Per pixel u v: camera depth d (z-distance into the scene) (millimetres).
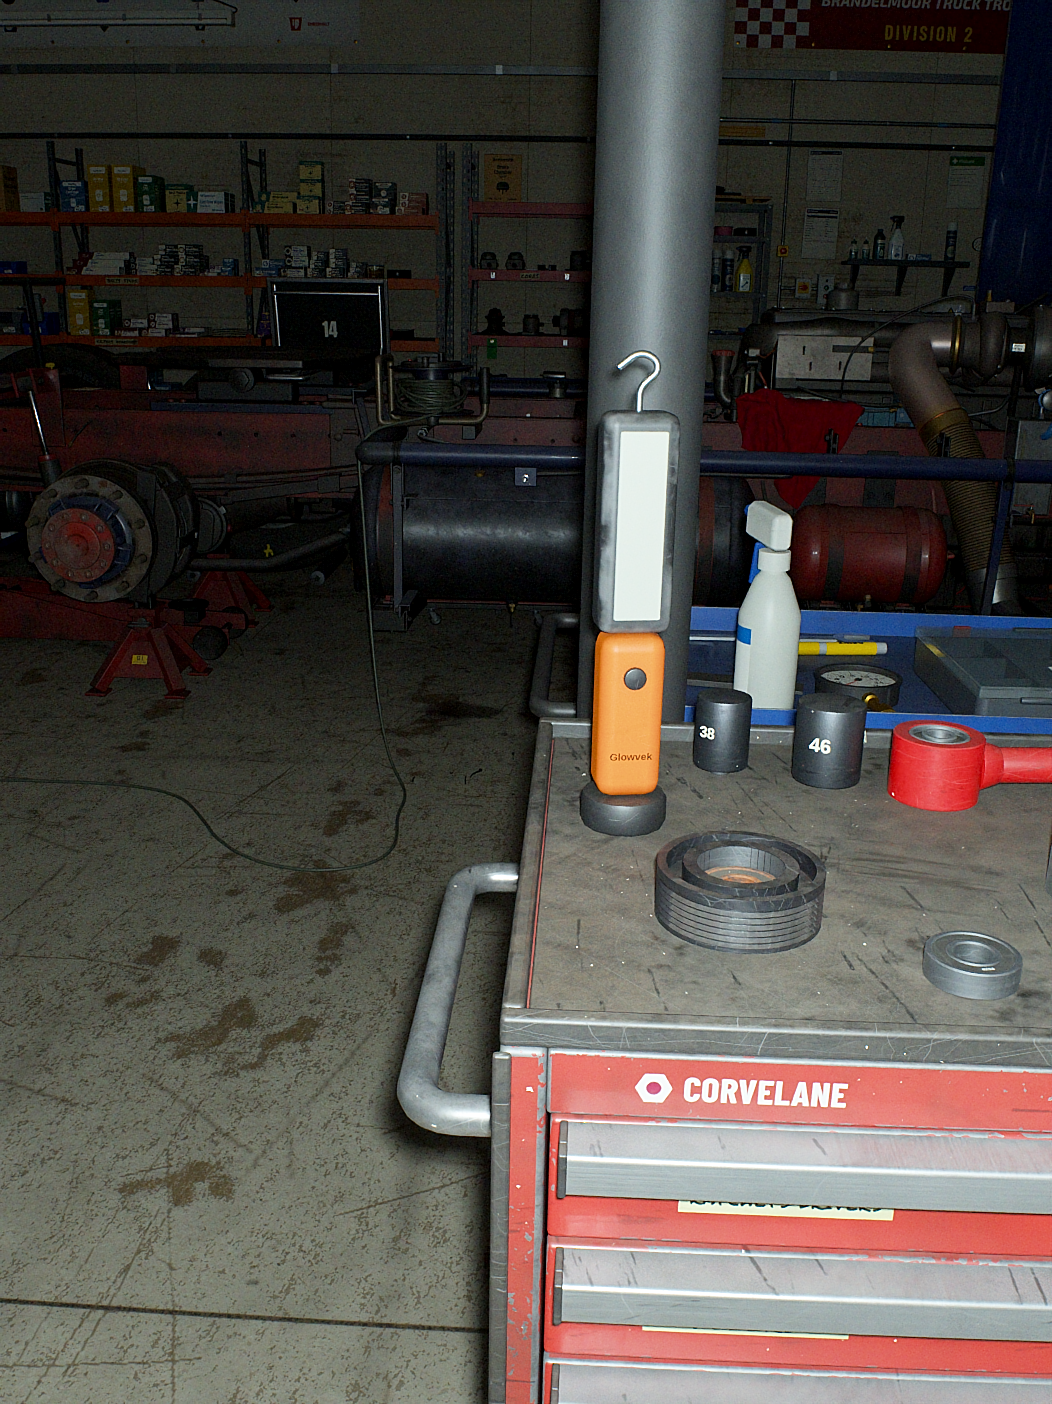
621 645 779
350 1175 2034
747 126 7885
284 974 2622
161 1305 1762
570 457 3479
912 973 653
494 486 3809
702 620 1893
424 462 3510
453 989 800
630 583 767
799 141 7834
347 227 8157
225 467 4281
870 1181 572
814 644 1773
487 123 7974
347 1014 2483
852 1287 600
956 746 848
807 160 7944
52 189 7739
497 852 3204
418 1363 1677
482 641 5073
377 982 2599
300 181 7779
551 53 7834
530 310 8301
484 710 4260
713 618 1891
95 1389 1622
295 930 2800
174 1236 1892
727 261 7884
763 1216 612
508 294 8278
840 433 4076
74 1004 2494
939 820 843
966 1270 611
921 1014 616
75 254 8331
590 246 8164
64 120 8085
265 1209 1954
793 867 700
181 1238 1889
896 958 668
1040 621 1868
